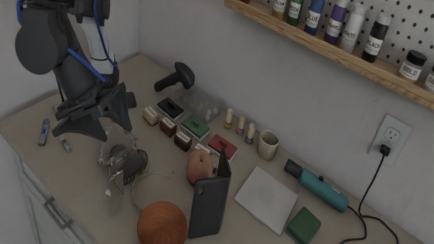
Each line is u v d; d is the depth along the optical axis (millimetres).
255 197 847
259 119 1078
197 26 1114
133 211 756
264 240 764
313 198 895
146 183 825
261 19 798
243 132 1042
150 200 788
